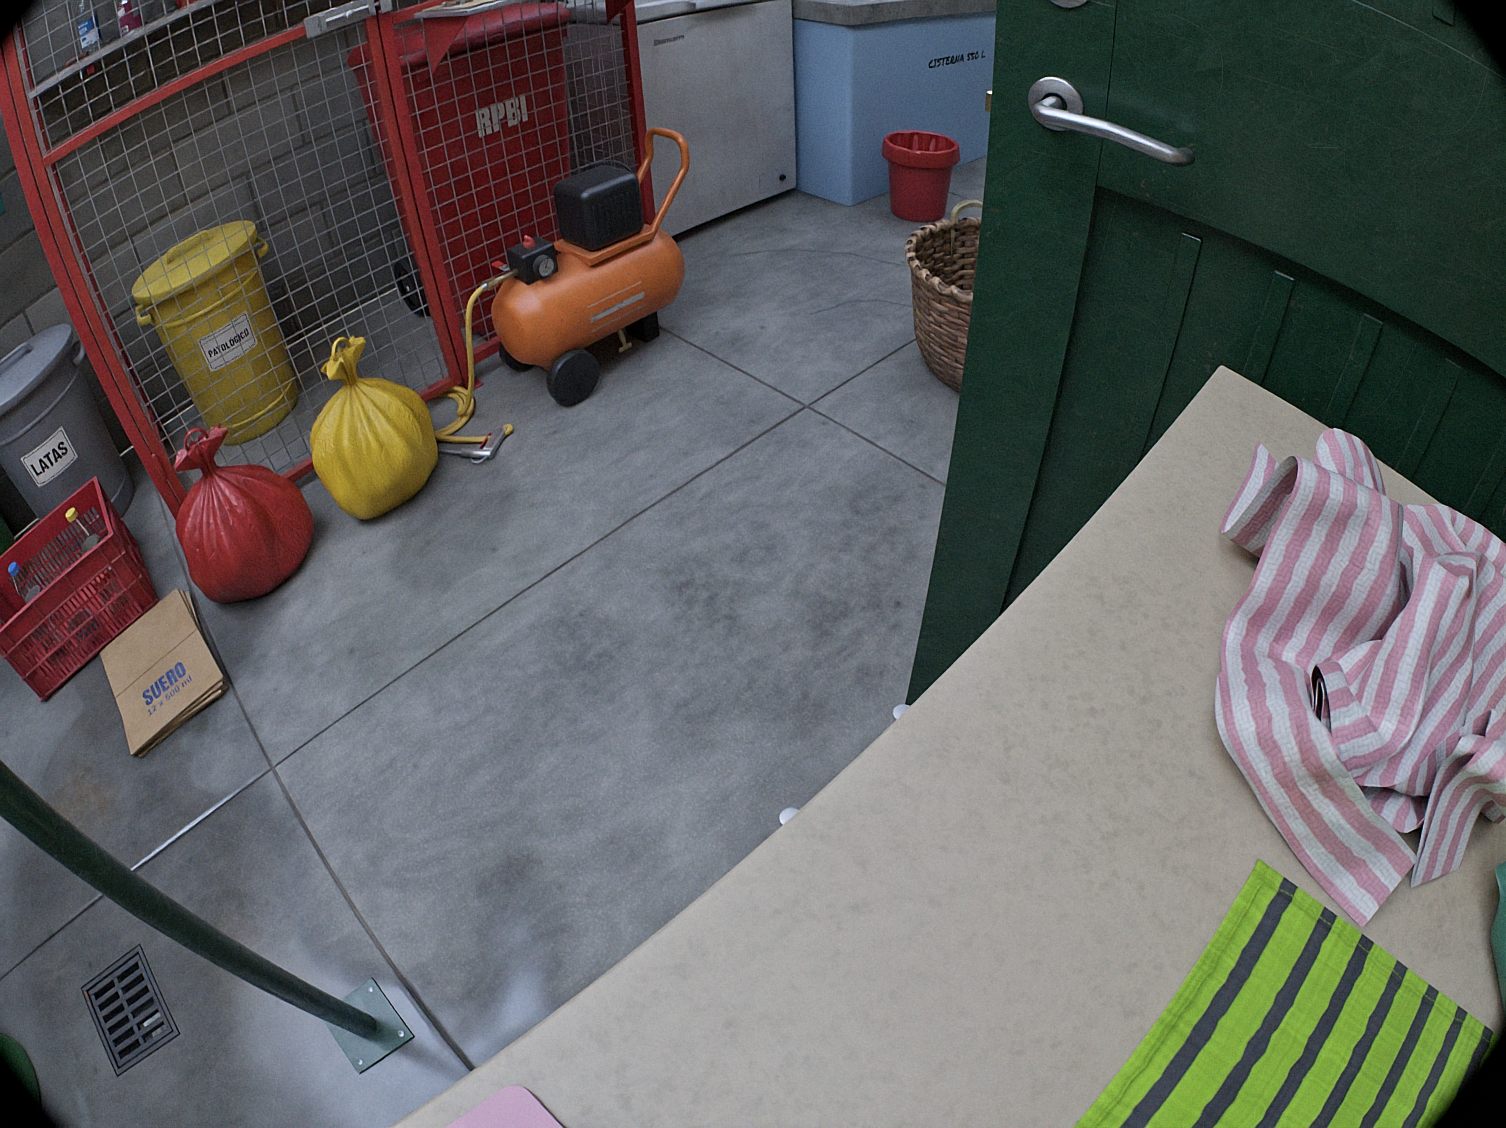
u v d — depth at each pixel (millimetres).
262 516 1492
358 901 1127
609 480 1778
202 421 2087
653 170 2316
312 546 1685
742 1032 253
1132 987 250
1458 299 447
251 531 1466
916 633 1463
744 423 1891
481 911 1127
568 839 1215
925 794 317
